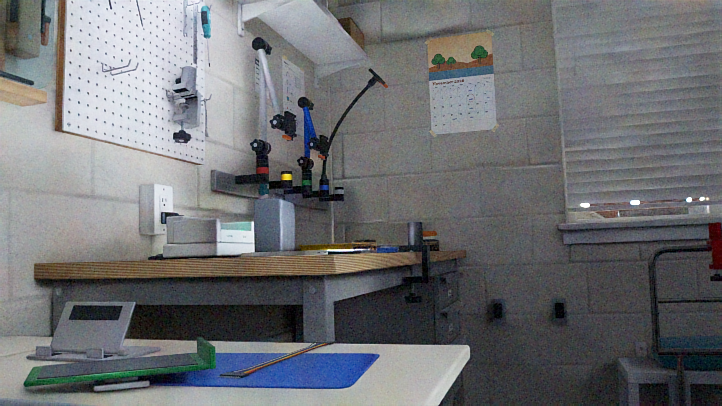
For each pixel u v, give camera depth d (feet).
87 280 3.522
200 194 5.334
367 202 8.539
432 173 8.298
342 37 7.262
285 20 6.669
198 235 3.642
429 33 8.444
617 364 7.408
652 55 7.638
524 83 7.998
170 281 3.347
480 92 8.164
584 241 7.583
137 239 4.454
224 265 3.114
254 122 6.442
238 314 5.871
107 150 4.186
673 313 7.259
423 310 6.371
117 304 2.430
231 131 5.943
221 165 5.718
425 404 1.513
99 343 2.347
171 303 3.335
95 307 2.451
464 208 8.120
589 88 7.821
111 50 4.160
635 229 7.410
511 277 7.868
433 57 8.398
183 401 1.596
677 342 6.628
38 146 3.586
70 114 3.754
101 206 4.098
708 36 7.438
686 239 7.230
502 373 7.811
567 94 7.923
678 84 7.518
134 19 4.424
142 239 4.511
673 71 7.534
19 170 3.440
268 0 5.944
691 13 7.497
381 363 2.076
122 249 4.284
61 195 3.762
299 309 6.795
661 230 7.318
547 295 7.715
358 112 8.678
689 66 7.458
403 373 1.890
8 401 1.472
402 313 6.436
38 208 3.562
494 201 8.006
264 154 5.778
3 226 3.311
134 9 4.429
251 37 6.503
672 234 7.277
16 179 3.416
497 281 7.918
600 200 7.713
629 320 7.397
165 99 4.761
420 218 8.292
